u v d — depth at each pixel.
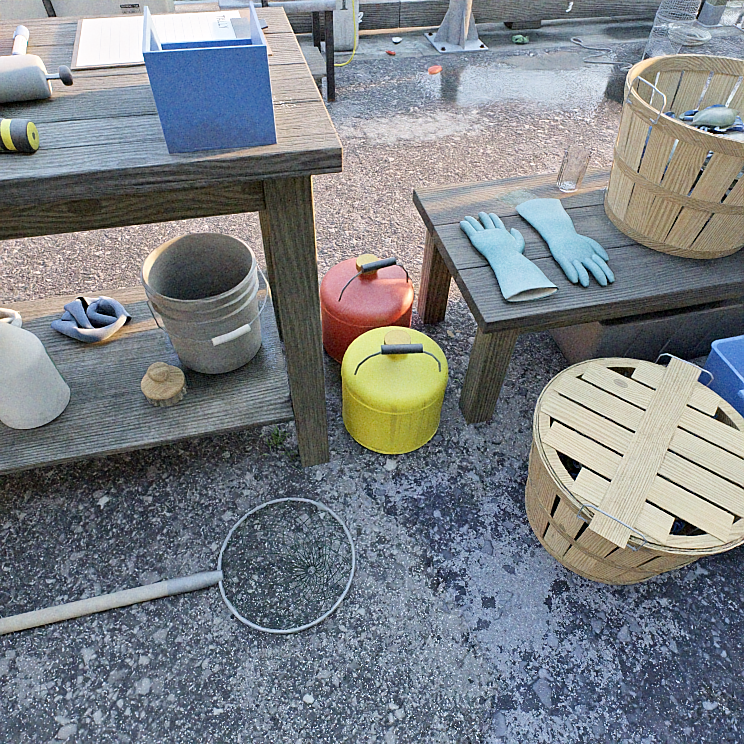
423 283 1.640
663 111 1.397
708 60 1.323
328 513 1.294
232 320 1.168
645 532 0.959
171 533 1.250
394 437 1.341
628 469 1.036
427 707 1.043
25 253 1.882
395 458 1.397
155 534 1.247
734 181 1.225
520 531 1.279
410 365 1.281
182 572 1.193
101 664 1.073
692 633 1.144
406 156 2.392
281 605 1.155
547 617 1.156
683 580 1.216
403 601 1.168
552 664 1.098
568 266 1.218
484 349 1.265
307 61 2.719
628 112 1.206
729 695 1.072
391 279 1.489
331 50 2.547
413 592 1.181
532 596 1.183
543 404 1.139
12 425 1.143
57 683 1.049
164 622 1.126
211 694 1.045
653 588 1.203
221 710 1.029
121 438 1.153
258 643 1.106
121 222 0.792
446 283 1.606
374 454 1.403
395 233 2.023
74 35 0.961
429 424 1.360
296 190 0.798
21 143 0.679
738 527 0.973
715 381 1.307
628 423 1.111
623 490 1.006
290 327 1.000
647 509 0.988
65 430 1.161
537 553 1.246
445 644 1.116
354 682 1.066
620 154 1.276
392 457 1.399
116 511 1.280
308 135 0.752
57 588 1.163
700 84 1.359
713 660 1.112
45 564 1.195
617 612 1.167
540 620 1.152
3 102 0.778
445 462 1.394
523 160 2.401
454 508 1.312
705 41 3.363
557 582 1.205
